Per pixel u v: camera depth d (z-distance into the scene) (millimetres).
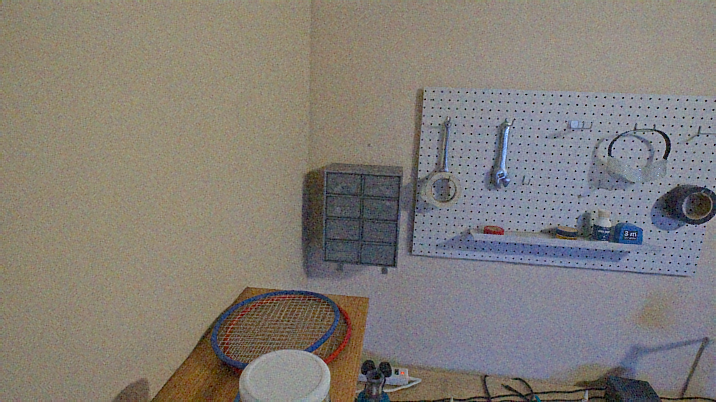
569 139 1244
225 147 701
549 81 1236
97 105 398
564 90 1237
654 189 1246
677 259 1283
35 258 339
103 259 420
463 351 1460
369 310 1469
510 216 1315
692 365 1373
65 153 363
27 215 329
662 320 1352
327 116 1337
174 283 561
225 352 605
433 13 1233
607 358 1402
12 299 321
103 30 400
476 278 1396
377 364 1512
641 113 1205
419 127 1310
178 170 554
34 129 331
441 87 1255
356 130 1336
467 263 1388
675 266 1288
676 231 1265
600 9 1179
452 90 1253
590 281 1352
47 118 343
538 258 1334
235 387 548
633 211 1267
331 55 1294
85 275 396
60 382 374
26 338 335
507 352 1441
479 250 1351
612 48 1197
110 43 411
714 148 1202
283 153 1061
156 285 518
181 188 565
